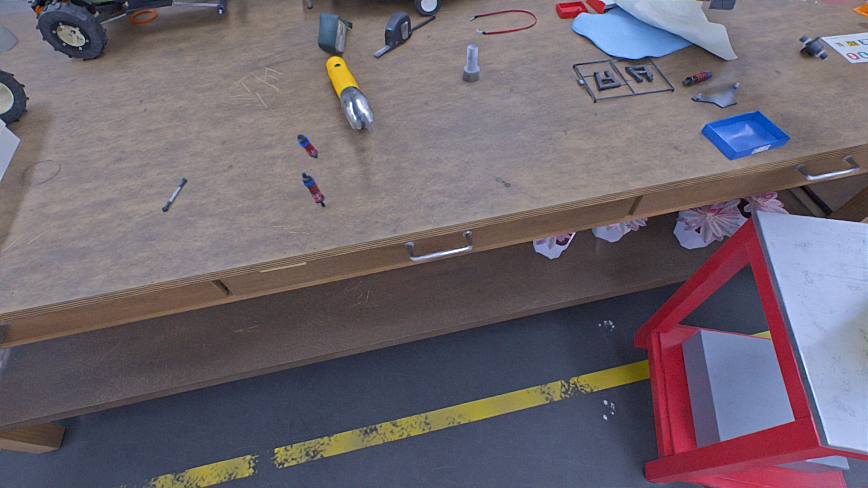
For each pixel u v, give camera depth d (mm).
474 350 1252
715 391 925
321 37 816
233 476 1082
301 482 1069
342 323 1049
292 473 1081
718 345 984
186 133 744
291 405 1179
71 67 877
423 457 1092
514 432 1119
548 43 868
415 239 617
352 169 679
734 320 1278
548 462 1076
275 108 776
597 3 922
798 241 700
